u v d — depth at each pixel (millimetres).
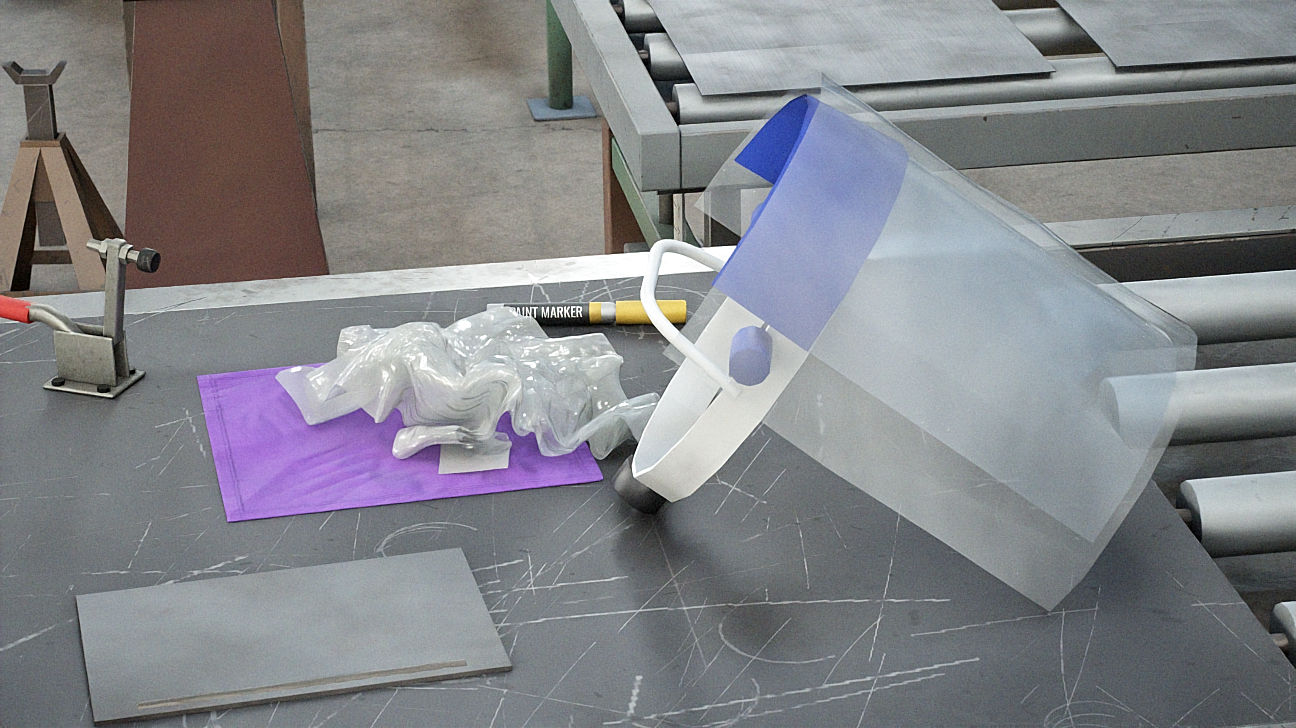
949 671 1594
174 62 3709
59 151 4534
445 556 1729
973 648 1618
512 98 5683
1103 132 2795
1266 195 5084
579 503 1800
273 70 3733
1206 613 1651
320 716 1561
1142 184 5149
